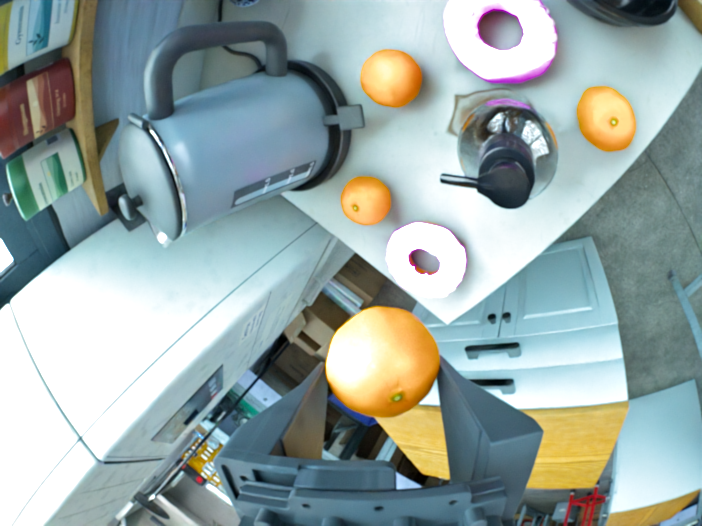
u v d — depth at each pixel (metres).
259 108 0.228
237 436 0.087
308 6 0.242
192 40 0.146
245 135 0.219
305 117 0.266
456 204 0.309
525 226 0.279
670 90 0.105
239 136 0.215
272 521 0.059
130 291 0.343
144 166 0.176
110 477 0.253
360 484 0.066
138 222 0.405
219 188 0.217
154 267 0.381
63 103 0.149
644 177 0.646
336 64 0.277
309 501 0.060
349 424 3.240
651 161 0.600
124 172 0.203
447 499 0.056
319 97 0.280
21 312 0.224
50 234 0.288
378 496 0.060
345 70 0.277
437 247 0.313
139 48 0.243
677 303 0.726
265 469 0.073
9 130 0.101
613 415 0.394
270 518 0.059
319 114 0.280
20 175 0.147
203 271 0.416
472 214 0.306
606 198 0.789
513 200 0.111
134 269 0.363
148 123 0.162
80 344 0.264
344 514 0.060
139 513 2.473
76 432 0.203
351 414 2.423
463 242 0.331
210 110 0.198
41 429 0.168
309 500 0.060
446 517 0.057
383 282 1.476
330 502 0.060
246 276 0.444
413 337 0.130
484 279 0.342
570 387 0.513
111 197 0.381
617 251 0.852
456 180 0.122
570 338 0.625
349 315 1.424
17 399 0.162
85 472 0.177
